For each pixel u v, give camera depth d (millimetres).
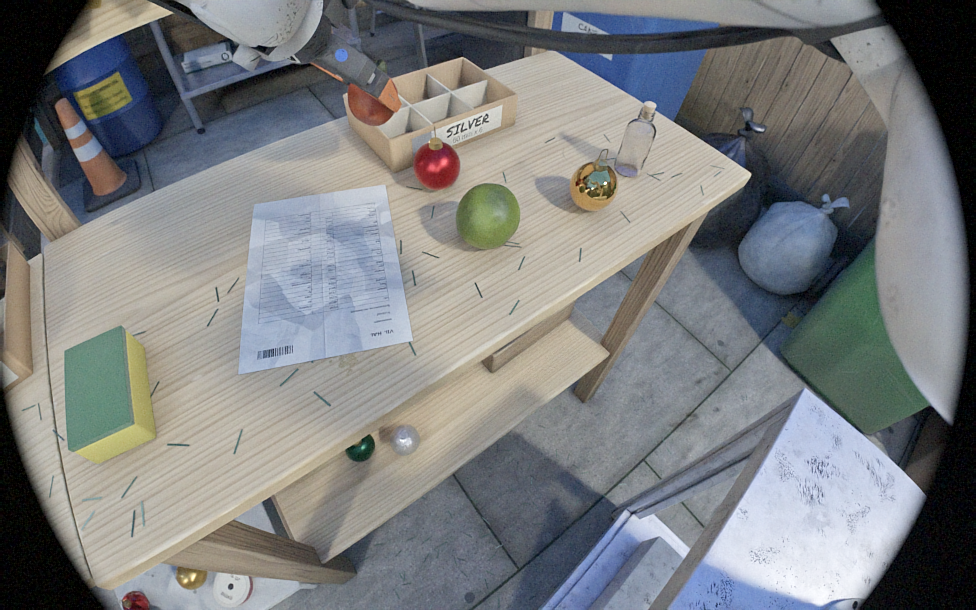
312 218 508
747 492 400
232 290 443
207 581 730
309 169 564
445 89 621
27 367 361
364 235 495
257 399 374
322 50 345
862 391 1123
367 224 506
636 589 760
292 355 400
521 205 537
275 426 360
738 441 560
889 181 101
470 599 946
